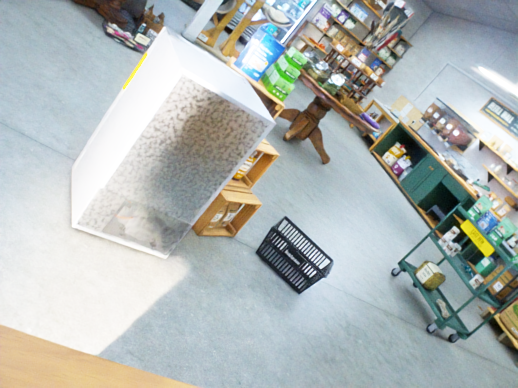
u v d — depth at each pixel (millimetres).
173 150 1942
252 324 2379
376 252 4659
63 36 3652
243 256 2859
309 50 10695
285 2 9872
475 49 9131
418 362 3317
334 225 4443
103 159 2019
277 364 2255
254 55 2464
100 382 435
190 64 1846
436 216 7871
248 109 1928
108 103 3257
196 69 1846
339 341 2818
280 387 2135
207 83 1806
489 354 4555
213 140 1969
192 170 2029
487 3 8182
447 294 5210
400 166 8823
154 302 2030
